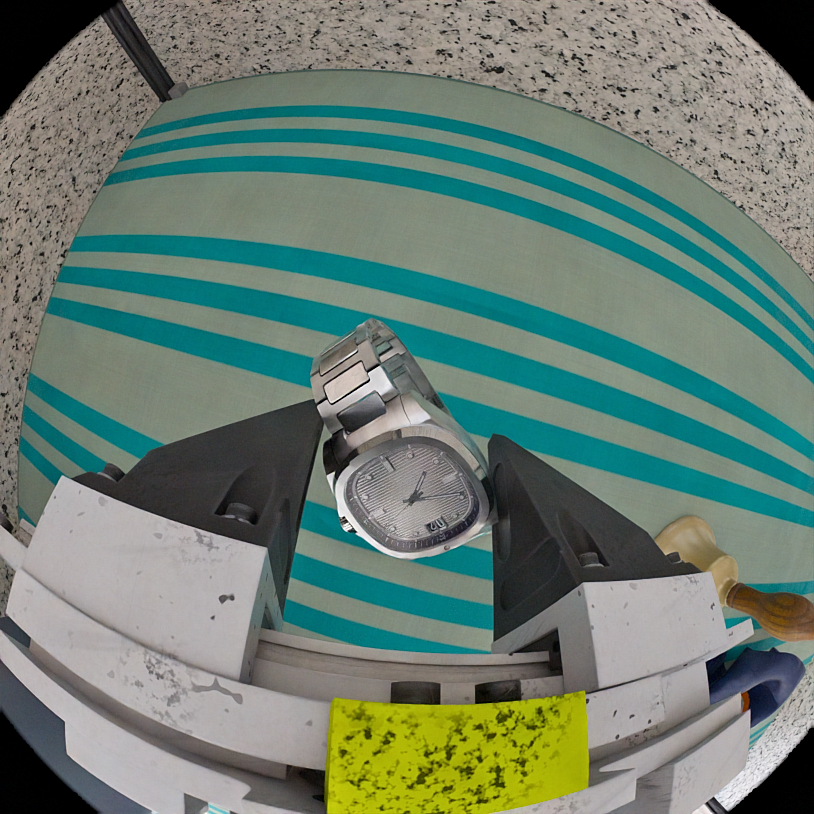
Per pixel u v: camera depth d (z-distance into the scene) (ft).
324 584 0.714
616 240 0.754
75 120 0.456
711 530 0.682
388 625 0.707
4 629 0.339
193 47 0.582
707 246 0.754
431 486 0.313
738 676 0.509
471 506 0.318
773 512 0.701
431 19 0.551
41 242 0.632
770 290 0.745
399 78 0.799
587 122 0.783
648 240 0.754
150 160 0.799
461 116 0.783
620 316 0.742
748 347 0.734
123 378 0.749
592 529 0.246
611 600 0.175
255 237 0.765
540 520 0.250
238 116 0.800
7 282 0.531
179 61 0.639
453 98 0.789
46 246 0.666
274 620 0.201
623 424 0.727
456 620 0.706
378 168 0.772
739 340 0.735
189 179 0.785
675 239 0.755
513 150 0.773
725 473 0.714
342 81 0.802
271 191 0.773
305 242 0.761
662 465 0.719
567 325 0.741
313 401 0.350
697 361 0.733
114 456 0.737
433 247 0.756
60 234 0.712
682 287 0.746
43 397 0.753
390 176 0.770
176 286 0.761
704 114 0.500
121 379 0.749
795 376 0.725
